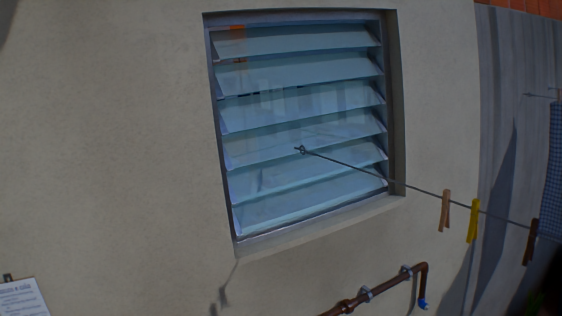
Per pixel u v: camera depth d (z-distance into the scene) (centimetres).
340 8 101.3
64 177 72.1
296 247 104.3
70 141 71.7
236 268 96.3
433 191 130.3
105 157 76.1
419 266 129.1
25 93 65.0
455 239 144.5
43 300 71.6
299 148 96.2
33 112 66.6
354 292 119.5
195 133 85.3
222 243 93.1
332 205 119.0
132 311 83.9
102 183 76.6
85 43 69.7
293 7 91.5
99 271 78.6
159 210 84.0
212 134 87.3
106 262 79.3
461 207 142.1
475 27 129.9
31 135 67.1
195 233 89.2
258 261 99.1
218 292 94.9
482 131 141.3
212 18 87.3
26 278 69.2
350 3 99.5
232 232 99.7
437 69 121.1
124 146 77.8
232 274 96.0
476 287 165.6
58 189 71.7
